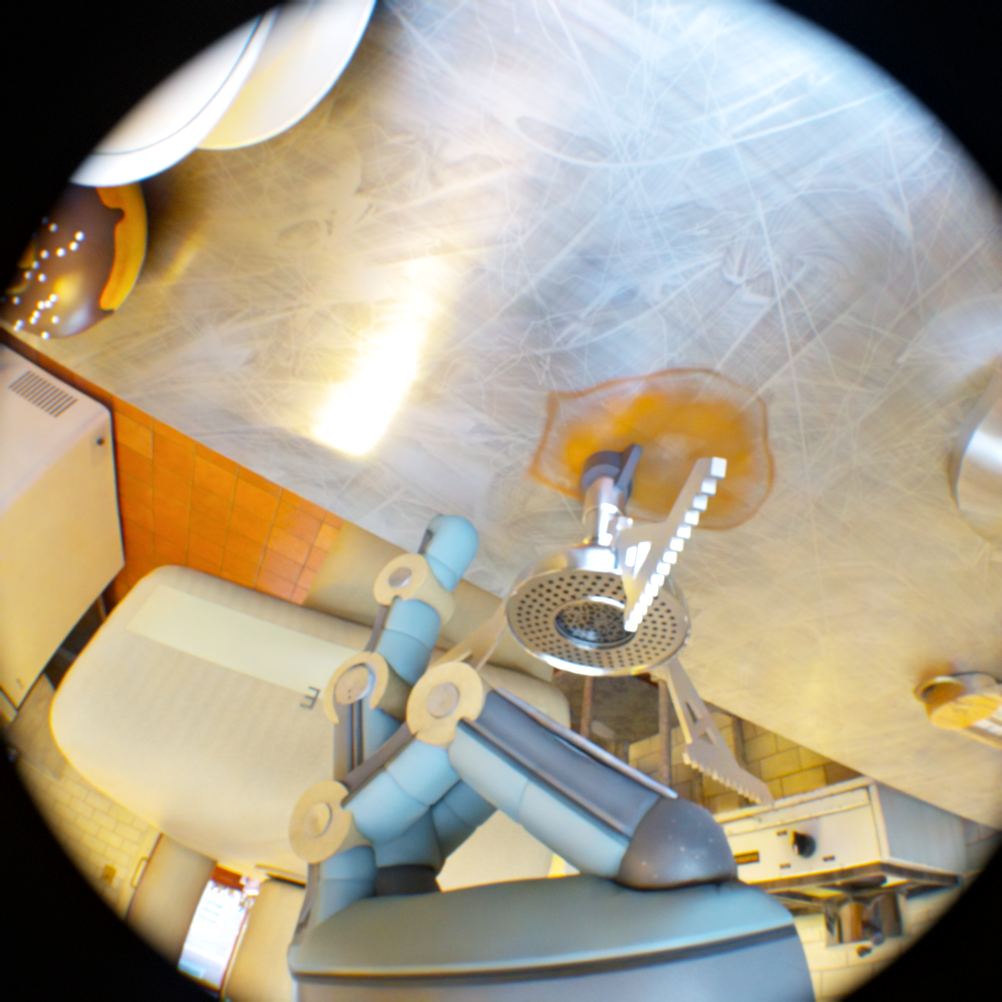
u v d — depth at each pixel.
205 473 1.604
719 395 0.174
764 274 0.144
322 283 0.169
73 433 1.306
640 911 0.052
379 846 0.079
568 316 0.164
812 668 0.280
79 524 1.539
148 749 0.219
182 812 0.223
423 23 0.112
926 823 0.821
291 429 0.218
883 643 0.254
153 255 0.168
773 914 0.052
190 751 0.224
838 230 0.131
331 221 0.153
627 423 0.188
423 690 0.087
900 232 0.127
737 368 0.166
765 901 0.053
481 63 0.118
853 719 0.314
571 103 0.122
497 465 0.213
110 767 0.215
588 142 0.128
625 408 0.183
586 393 0.182
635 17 0.105
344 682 0.105
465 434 0.205
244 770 0.227
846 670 0.276
